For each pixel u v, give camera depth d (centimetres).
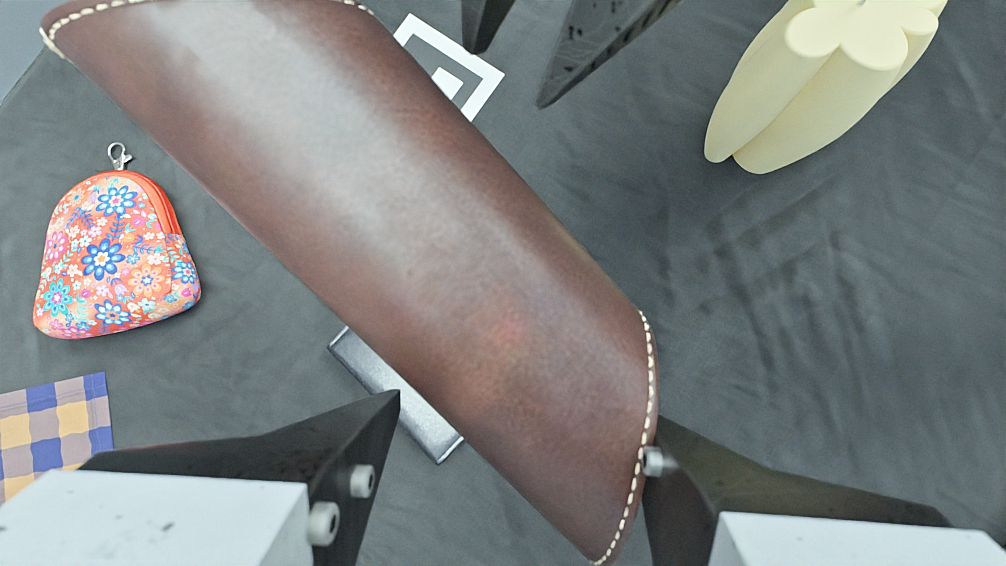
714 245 36.5
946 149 36.2
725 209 36.7
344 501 9.8
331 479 9.0
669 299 36.3
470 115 38.7
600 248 37.0
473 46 11.1
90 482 7.7
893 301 35.3
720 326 35.9
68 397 38.2
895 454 34.3
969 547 7.5
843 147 36.7
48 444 37.9
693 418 35.3
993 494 33.7
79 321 35.2
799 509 8.4
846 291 35.6
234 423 37.3
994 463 33.9
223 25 9.8
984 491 33.7
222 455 8.9
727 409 35.2
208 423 37.4
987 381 34.4
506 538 35.2
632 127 37.8
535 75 38.7
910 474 34.1
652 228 36.9
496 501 35.5
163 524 7.0
